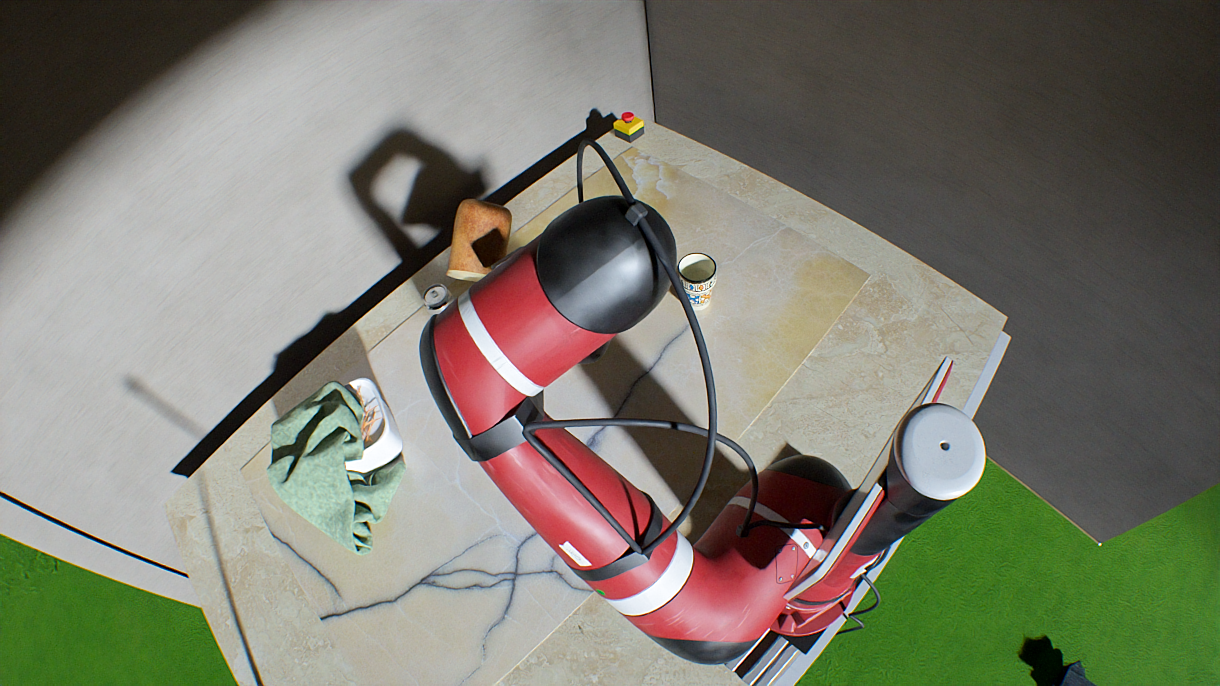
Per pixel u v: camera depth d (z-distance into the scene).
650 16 1.669
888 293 1.234
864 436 1.048
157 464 1.211
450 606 0.956
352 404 1.080
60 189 0.716
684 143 1.628
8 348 0.737
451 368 0.411
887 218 1.546
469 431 0.423
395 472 1.094
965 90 1.068
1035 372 1.413
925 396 0.450
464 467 1.120
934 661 1.449
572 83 1.653
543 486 0.443
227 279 1.156
